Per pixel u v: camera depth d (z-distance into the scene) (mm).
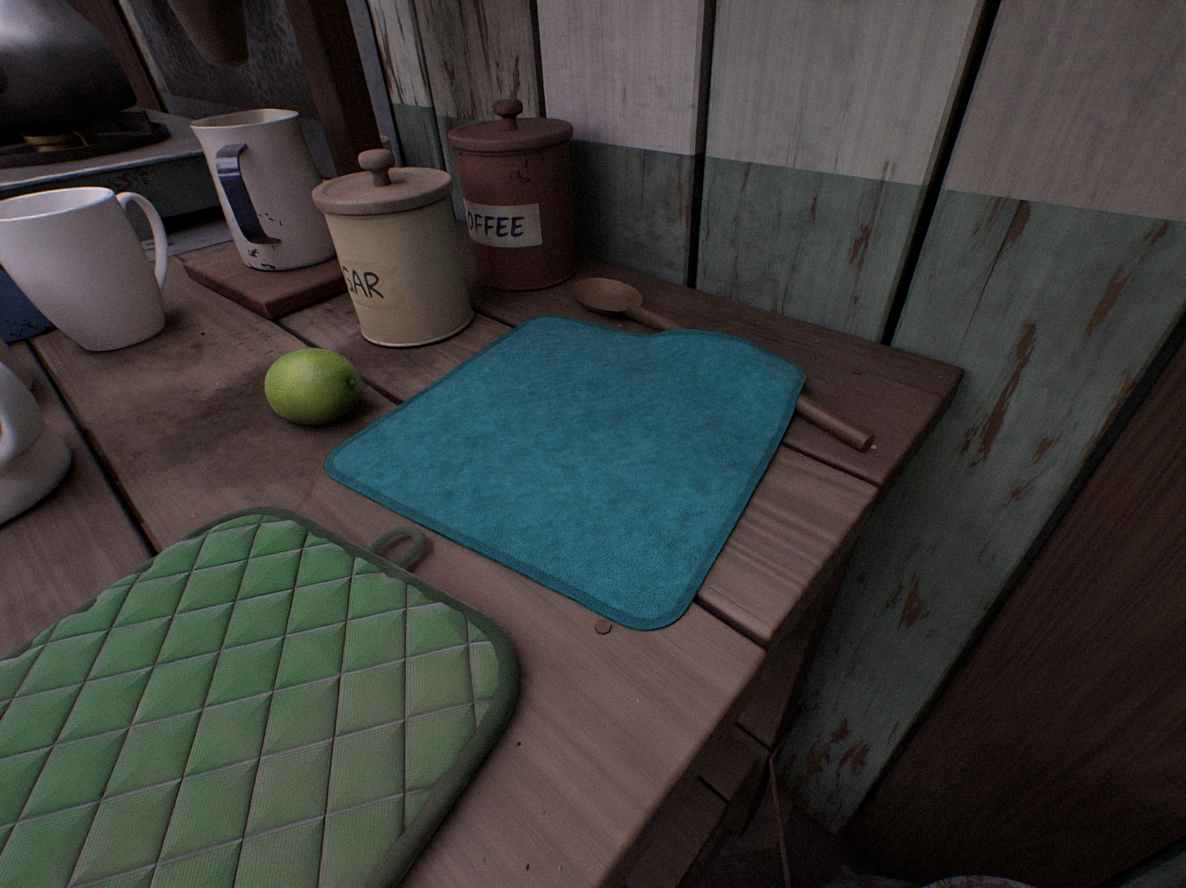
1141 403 330
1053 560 404
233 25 433
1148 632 384
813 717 694
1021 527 408
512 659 211
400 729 190
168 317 492
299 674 207
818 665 640
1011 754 514
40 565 270
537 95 524
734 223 447
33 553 277
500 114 450
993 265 343
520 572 252
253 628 224
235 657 214
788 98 376
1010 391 370
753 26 370
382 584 239
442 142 648
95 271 405
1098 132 286
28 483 295
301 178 493
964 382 387
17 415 260
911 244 374
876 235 380
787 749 771
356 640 217
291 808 172
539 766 190
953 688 523
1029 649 451
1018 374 362
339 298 510
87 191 433
